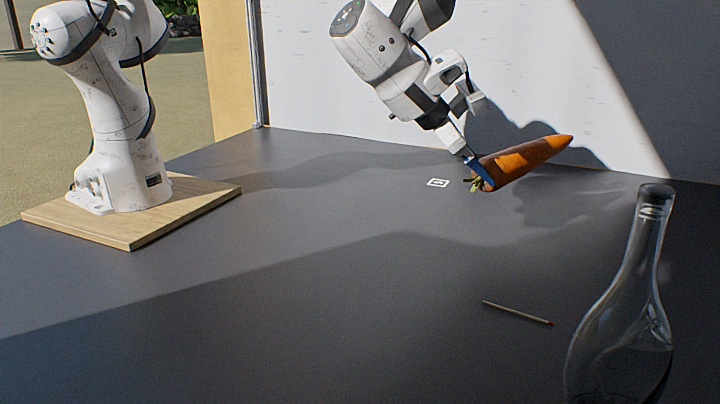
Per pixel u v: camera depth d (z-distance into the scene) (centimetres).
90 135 476.1
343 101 152.1
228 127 282.5
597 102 120.8
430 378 60.7
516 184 116.9
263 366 63.1
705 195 109.4
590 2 114.0
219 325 70.8
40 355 65.6
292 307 74.4
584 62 118.8
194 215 102.9
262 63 160.4
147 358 64.8
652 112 116.0
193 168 130.5
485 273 82.0
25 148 441.6
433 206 106.4
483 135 135.6
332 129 157.3
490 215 101.9
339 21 73.2
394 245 91.1
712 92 109.5
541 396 57.9
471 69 131.2
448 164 130.1
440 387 59.4
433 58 79.4
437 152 139.2
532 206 105.6
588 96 121.1
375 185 117.7
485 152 136.9
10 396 59.2
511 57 125.7
